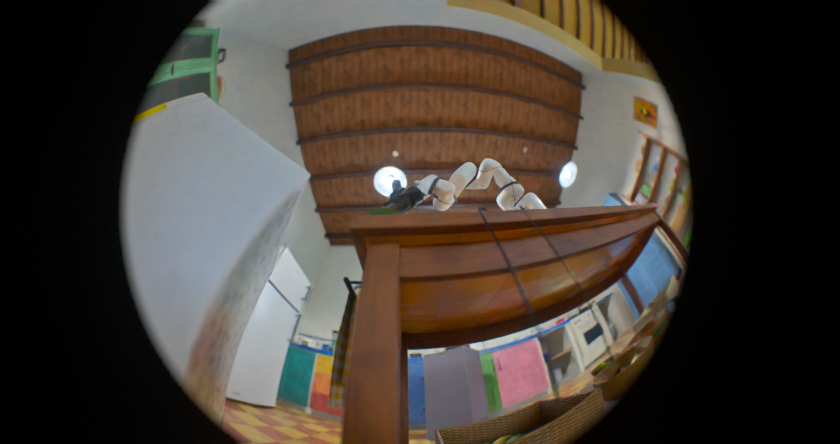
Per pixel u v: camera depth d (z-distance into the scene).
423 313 0.622
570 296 0.741
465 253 0.373
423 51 1.891
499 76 2.027
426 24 1.596
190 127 0.130
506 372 1.188
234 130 0.226
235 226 0.156
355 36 1.705
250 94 1.282
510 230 0.389
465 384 0.839
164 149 0.074
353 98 2.290
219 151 0.179
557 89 1.951
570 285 0.634
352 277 3.201
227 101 0.970
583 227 0.396
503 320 0.760
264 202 0.212
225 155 0.187
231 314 0.164
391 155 2.831
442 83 2.093
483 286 0.524
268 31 0.889
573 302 0.719
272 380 0.725
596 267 0.580
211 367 0.068
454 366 1.010
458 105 2.361
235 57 0.792
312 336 2.111
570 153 2.630
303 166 2.835
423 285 0.503
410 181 3.095
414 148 2.768
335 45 1.759
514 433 0.173
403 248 0.396
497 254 0.361
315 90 2.156
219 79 0.606
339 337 0.351
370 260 0.349
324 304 2.662
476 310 0.635
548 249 0.351
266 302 1.051
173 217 0.080
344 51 1.783
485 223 0.375
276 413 0.467
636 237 0.499
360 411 0.117
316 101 2.261
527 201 0.700
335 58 1.891
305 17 0.943
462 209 3.427
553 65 1.693
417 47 1.855
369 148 2.756
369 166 2.931
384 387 0.151
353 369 0.171
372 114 2.449
